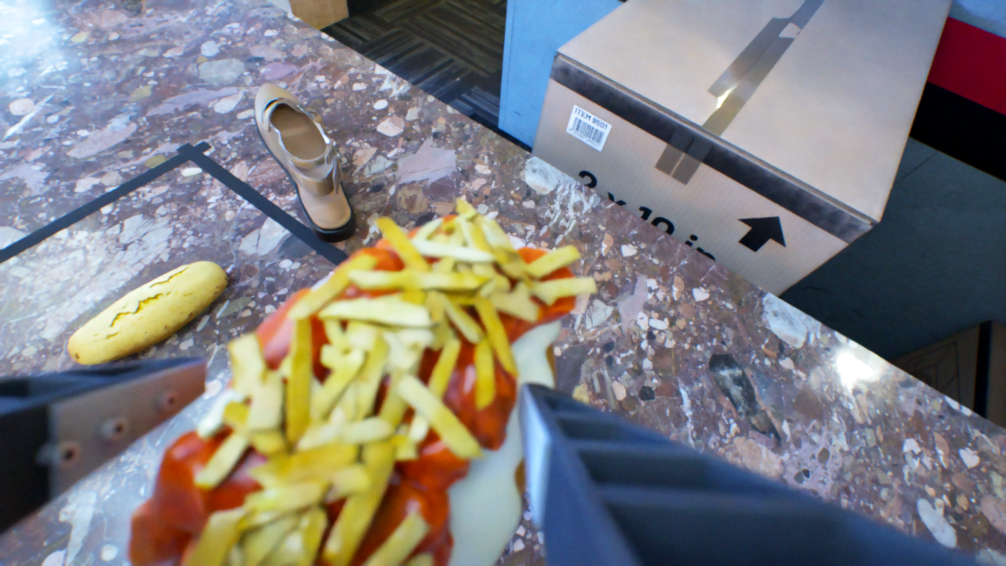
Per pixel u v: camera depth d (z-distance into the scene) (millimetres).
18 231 431
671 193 598
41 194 457
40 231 434
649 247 513
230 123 544
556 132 656
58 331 384
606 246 506
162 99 553
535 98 1667
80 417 65
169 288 393
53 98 533
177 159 503
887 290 1315
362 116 578
